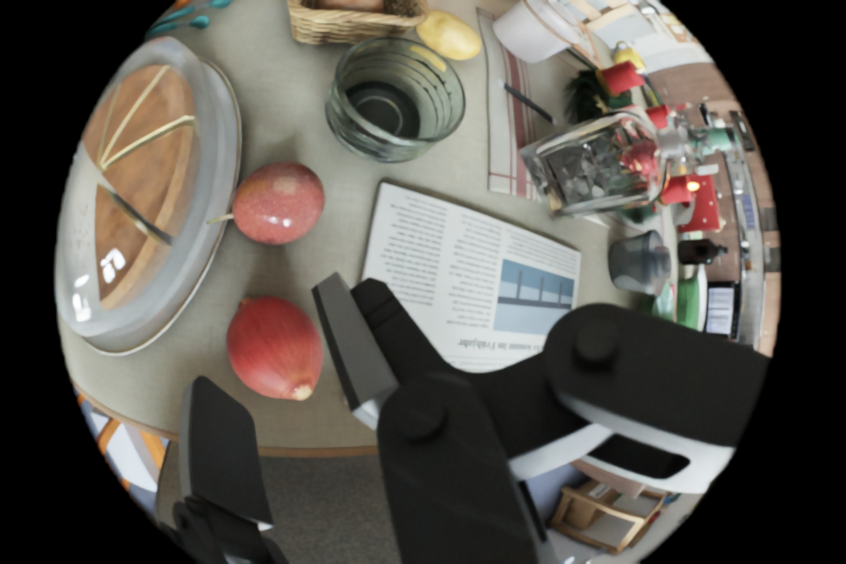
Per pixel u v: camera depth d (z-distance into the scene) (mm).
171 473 200
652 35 1657
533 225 360
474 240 312
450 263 300
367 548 211
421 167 298
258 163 233
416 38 300
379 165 280
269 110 235
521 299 338
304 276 251
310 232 253
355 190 270
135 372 173
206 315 213
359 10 218
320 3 211
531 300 344
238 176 226
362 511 276
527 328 341
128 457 358
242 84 220
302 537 204
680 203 592
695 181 550
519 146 354
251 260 232
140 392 173
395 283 276
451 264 300
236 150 212
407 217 282
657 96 618
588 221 413
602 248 428
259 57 225
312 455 245
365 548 210
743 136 1193
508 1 386
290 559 161
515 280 334
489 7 360
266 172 186
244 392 223
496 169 335
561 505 1460
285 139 243
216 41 198
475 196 324
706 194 518
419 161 298
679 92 2072
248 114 226
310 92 251
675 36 1286
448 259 299
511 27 321
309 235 253
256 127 230
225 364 218
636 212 429
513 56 366
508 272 330
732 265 1744
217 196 212
